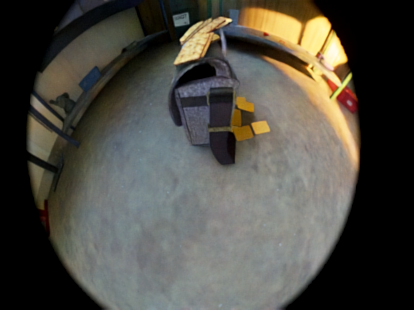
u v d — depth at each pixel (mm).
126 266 195
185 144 391
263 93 463
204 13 840
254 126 375
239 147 352
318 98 398
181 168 350
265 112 404
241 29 639
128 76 874
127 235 254
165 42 1319
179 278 183
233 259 194
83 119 741
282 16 451
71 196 336
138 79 758
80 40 452
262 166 305
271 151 321
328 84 457
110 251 217
